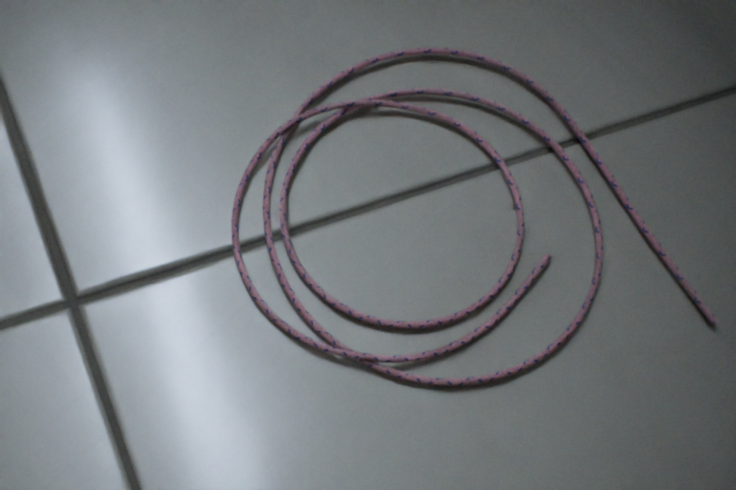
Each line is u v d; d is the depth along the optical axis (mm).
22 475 435
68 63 501
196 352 455
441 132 493
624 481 441
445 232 476
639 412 451
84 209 476
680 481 441
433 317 463
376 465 440
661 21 517
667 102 502
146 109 493
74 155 485
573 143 495
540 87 497
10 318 459
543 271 471
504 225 478
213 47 505
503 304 465
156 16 510
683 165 490
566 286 469
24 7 510
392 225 477
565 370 456
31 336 455
